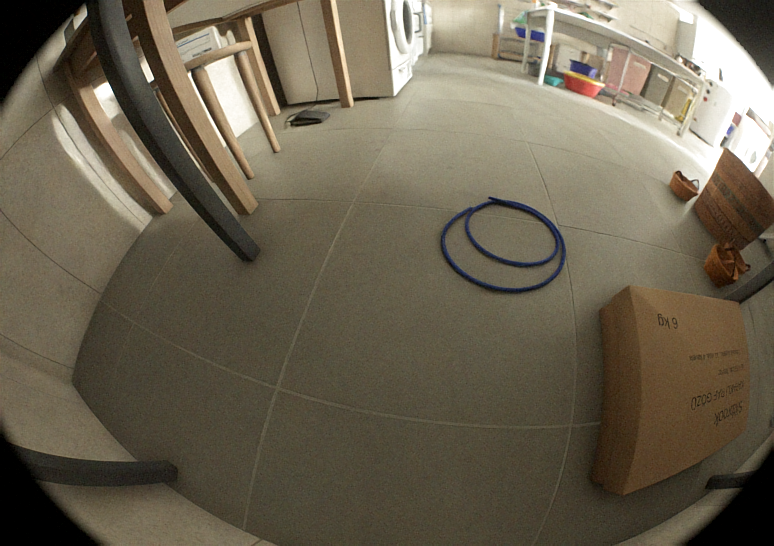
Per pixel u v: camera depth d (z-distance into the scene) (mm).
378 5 562
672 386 191
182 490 205
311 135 822
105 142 339
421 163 650
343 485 251
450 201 554
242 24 538
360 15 616
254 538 161
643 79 904
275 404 328
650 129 1036
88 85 170
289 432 301
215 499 209
